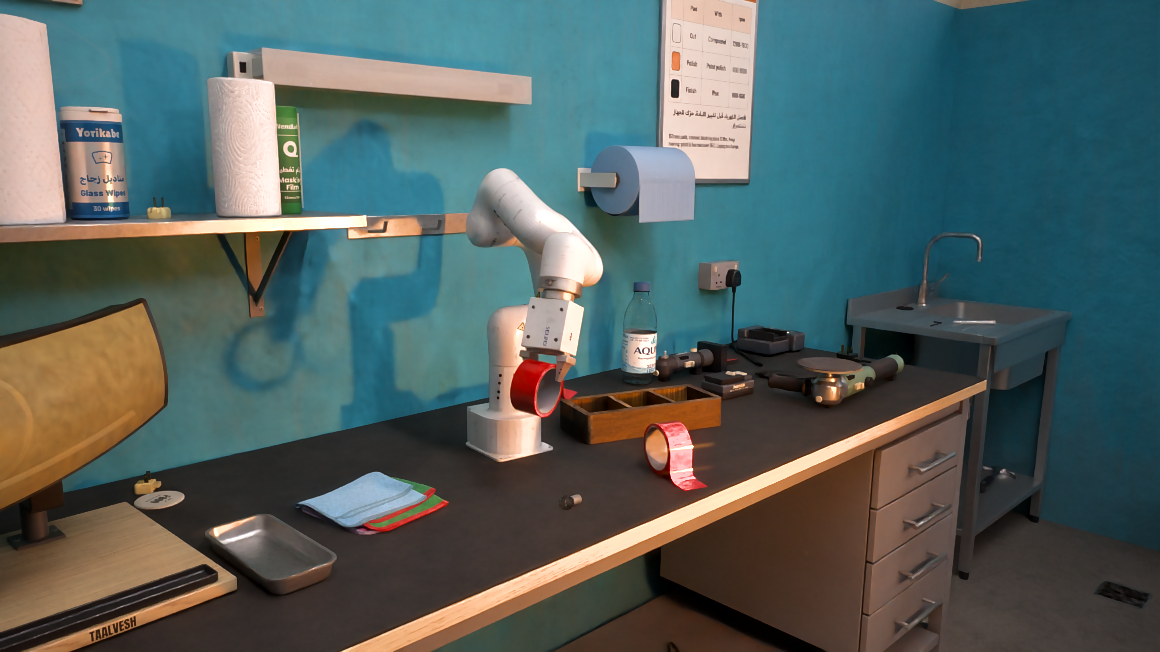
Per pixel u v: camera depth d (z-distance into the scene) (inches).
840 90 117.30
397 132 69.86
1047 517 139.90
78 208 50.54
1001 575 120.64
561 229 59.26
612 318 91.30
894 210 133.60
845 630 81.25
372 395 71.71
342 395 69.71
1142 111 123.50
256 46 60.89
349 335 69.39
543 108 80.43
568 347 55.78
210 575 41.69
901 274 138.49
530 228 57.80
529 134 79.68
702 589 93.89
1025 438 140.89
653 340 84.10
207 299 60.98
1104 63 126.21
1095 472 133.86
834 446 67.40
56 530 47.36
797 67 109.18
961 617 109.10
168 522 51.14
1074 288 132.82
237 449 64.11
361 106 67.28
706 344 90.83
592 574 51.26
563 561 47.08
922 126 136.31
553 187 82.72
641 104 89.78
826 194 118.58
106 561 44.12
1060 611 110.78
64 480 56.11
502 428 62.64
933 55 135.51
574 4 81.31
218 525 47.93
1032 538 133.02
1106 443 132.23
